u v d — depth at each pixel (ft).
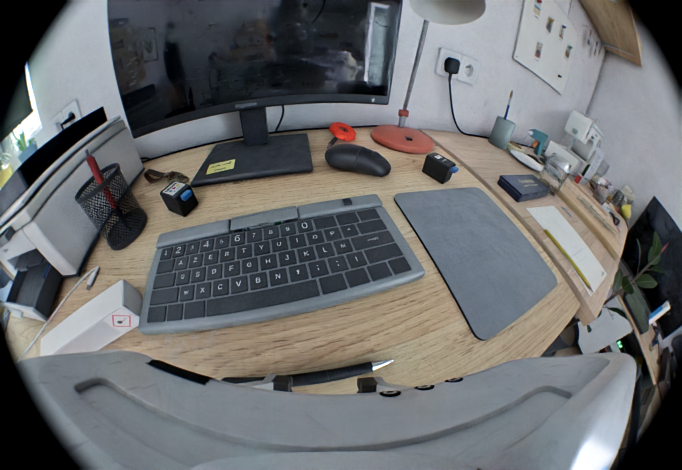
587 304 0.539
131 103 0.618
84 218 0.492
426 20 0.795
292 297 0.529
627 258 1.484
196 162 1.129
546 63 1.332
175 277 0.520
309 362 0.454
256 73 0.797
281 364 0.441
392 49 0.835
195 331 0.457
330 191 0.953
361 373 0.423
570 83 1.570
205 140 1.368
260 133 1.146
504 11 0.937
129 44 0.388
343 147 1.014
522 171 1.466
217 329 0.477
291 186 0.964
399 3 0.638
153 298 0.449
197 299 0.486
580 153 1.924
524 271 0.669
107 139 0.627
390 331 0.527
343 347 0.490
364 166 0.994
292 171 1.004
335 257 0.634
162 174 0.941
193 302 0.473
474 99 1.702
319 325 0.528
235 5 0.506
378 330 0.528
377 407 0.167
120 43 0.350
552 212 1.044
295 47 0.751
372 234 0.711
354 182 1.019
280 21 0.634
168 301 0.456
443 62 1.351
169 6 0.363
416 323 0.545
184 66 0.633
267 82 0.848
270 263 0.598
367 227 0.734
